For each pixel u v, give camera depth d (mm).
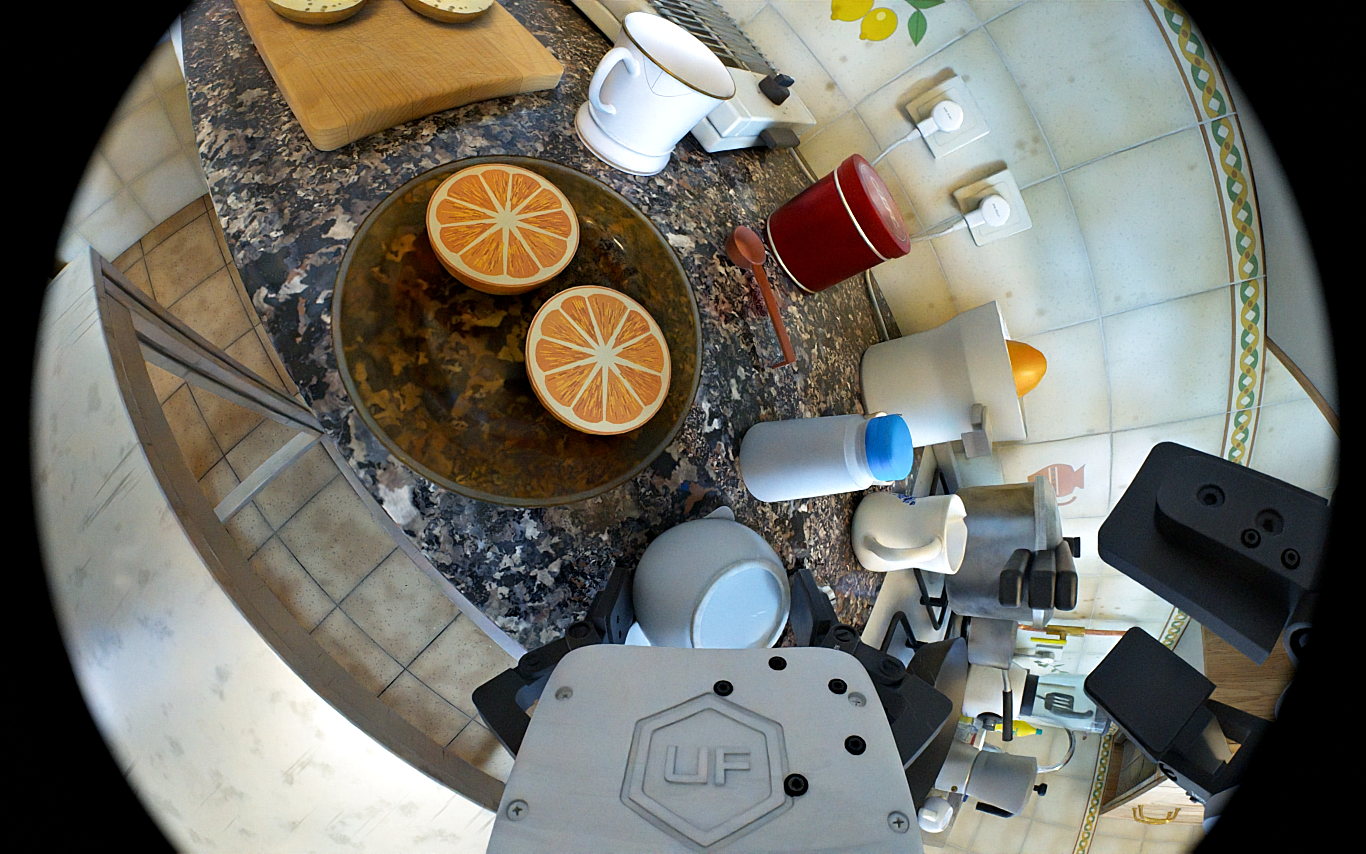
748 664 93
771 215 317
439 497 141
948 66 237
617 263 215
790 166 389
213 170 68
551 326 146
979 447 254
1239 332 134
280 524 567
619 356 164
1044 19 130
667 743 69
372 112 112
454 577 139
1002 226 316
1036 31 146
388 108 117
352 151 119
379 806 122
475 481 152
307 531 610
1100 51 111
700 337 247
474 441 154
